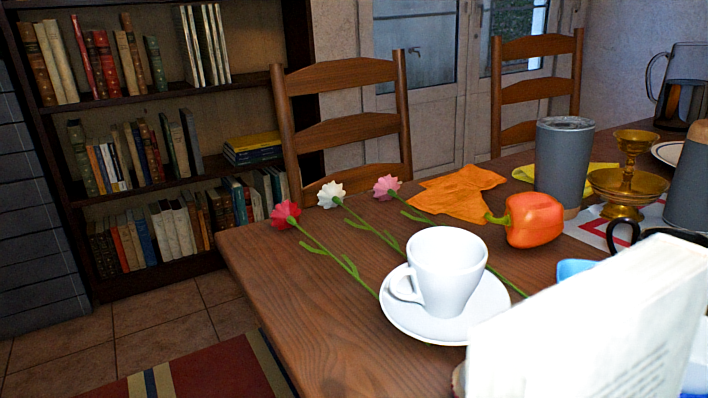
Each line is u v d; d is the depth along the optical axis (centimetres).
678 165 67.3
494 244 67.3
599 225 70.8
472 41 273.3
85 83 183.0
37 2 145.9
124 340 167.2
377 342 49.3
